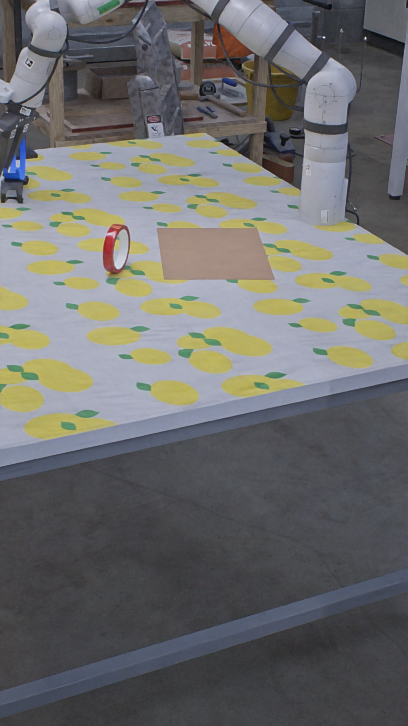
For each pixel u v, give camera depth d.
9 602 2.366
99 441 1.661
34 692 1.842
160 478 2.807
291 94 5.772
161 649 1.944
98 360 1.843
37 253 2.243
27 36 6.587
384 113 6.030
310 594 2.427
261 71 4.651
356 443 2.991
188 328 1.963
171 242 2.322
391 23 7.290
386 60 7.202
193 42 5.150
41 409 1.694
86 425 1.657
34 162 2.766
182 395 1.748
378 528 2.652
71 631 2.294
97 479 2.792
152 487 2.770
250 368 1.837
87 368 1.816
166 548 2.553
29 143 5.301
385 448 2.974
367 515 2.698
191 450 2.929
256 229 2.403
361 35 7.669
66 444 1.637
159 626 2.317
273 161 5.020
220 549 2.557
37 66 2.329
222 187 2.650
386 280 2.187
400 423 3.094
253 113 4.745
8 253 2.238
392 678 2.207
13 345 1.879
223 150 2.915
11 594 2.390
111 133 4.457
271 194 2.618
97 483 2.777
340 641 2.297
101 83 4.861
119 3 2.322
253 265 2.228
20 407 1.697
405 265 2.259
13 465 1.624
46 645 2.254
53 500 2.705
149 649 1.943
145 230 2.379
